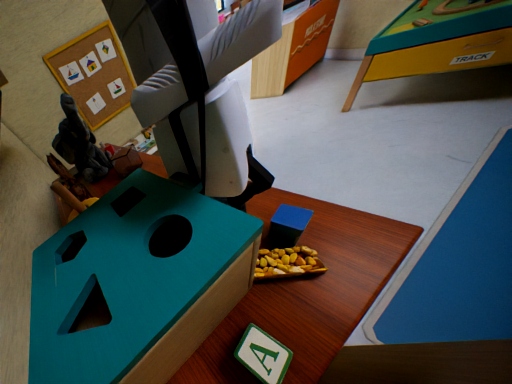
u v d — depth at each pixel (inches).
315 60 83.85
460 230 27.80
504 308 21.69
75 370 3.67
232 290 5.78
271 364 5.34
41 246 7.95
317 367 5.84
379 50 44.28
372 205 35.59
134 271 4.74
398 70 44.21
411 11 46.41
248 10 2.88
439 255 26.97
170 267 4.35
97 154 25.03
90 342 3.94
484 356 4.34
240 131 5.25
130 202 9.52
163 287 4.07
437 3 43.45
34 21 40.27
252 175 6.41
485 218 27.52
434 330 22.77
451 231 28.16
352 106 57.18
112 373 3.34
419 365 5.64
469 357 4.60
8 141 34.41
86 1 43.46
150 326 3.62
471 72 46.52
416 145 39.87
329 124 56.18
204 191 7.08
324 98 66.54
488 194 29.20
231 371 6.64
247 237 4.01
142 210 6.47
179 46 3.19
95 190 23.80
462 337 21.60
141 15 3.75
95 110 55.65
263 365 5.39
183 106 5.28
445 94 45.45
